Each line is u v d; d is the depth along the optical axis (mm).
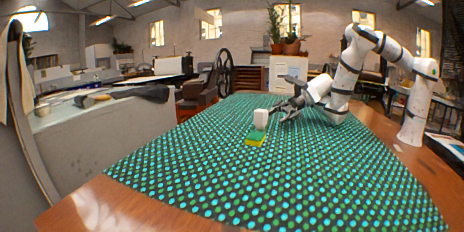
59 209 265
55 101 916
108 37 10160
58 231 209
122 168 464
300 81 647
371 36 453
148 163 499
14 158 274
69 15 7301
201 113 1010
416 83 462
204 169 476
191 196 371
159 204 342
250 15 7179
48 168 403
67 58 8200
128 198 349
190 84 1972
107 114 666
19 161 292
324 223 272
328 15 5924
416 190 272
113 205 320
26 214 282
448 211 152
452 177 239
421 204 223
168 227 285
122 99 742
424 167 348
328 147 570
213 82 1962
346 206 301
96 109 612
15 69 220
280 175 439
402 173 356
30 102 298
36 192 342
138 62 10384
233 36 7825
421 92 441
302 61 2589
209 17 3915
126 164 487
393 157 449
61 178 454
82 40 8498
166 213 319
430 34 3827
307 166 469
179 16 8354
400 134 582
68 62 8348
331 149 554
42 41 6068
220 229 286
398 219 220
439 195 214
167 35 9000
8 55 187
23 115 266
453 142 660
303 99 711
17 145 288
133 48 10168
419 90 449
